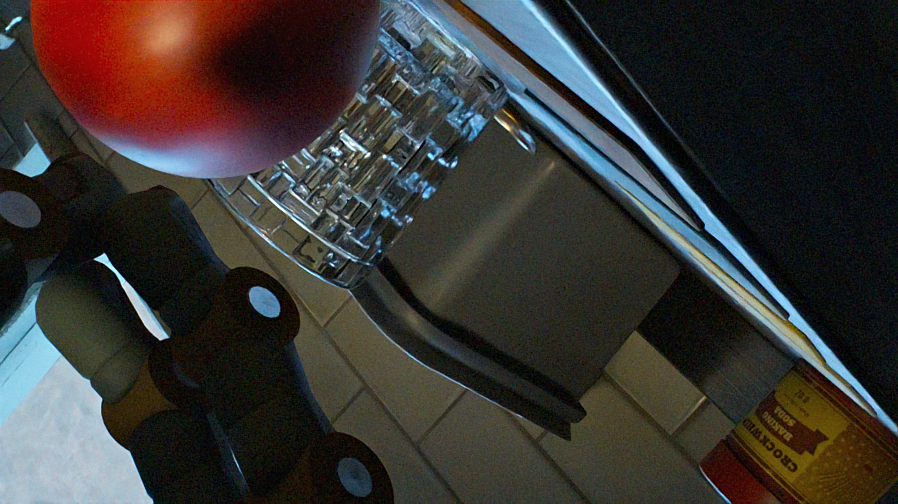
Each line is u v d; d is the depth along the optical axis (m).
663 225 0.362
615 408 0.809
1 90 1.337
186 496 0.153
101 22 0.201
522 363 0.670
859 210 0.248
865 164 0.234
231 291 0.150
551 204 0.615
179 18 0.198
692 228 0.257
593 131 0.217
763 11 0.173
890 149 0.237
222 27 0.199
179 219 0.152
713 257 0.290
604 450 0.802
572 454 0.814
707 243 0.254
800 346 0.364
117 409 0.161
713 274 0.413
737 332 0.766
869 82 0.211
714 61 0.174
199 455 0.155
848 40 0.196
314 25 0.206
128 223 0.150
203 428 0.158
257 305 0.152
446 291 0.606
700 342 0.777
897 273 0.291
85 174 0.159
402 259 0.626
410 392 0.902
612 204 0.644
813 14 0.183
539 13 0.143
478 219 0.609
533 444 0.834
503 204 0.605
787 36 0.182
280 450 0.142
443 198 0.635
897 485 0.607
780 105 0.196
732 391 0.754
